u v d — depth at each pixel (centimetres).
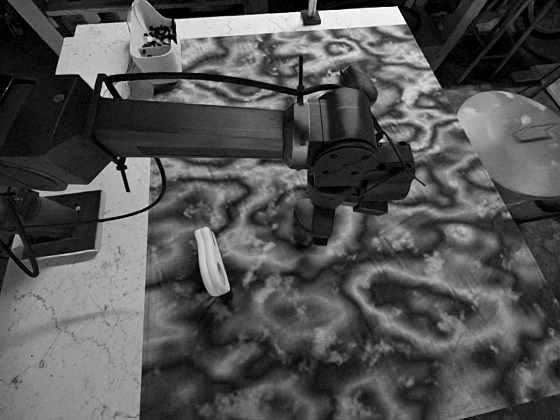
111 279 45.0
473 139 79.5
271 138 17.8
